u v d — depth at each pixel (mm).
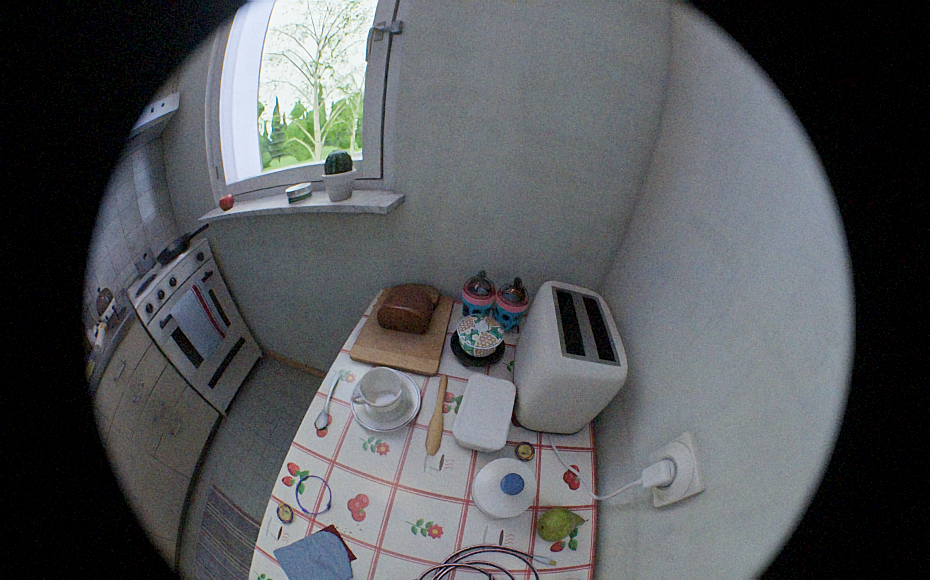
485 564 238
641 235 397
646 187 367
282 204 455
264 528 196
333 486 299
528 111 340
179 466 384
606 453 381
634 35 137
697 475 148
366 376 405
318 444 346
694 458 165
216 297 742
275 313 908
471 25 211
